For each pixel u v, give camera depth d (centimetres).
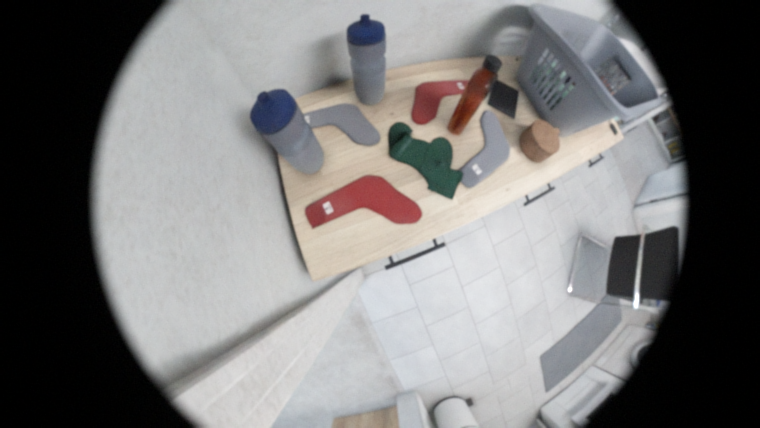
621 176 148.7
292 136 29.0
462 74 52.7
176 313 9.9
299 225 42.4
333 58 43.8
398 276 126.0
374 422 88.7
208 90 22.7
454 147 47.1
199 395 6.8
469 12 38.6
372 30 28.3
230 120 29.4
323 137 46.9
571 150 48.8
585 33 39.3
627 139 162.7
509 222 134.6
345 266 40.9
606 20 38.7
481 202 44.4
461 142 47.4
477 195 44.7
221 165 24.5
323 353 112.4
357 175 45.0
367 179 44.3
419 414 80.5
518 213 136.2
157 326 7.7
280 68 39.6
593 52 44.4
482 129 48.2
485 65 29.0
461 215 43.7
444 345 115.6
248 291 21.7
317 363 110.2
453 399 101.0
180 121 16.2
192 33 17.4
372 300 122.2
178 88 15.7
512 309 120.8
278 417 94.7
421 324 119.1
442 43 49.0
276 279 30.4
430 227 43.0
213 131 23.5
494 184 45.4
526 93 51.4
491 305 121.8
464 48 52.6
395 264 47.9
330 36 37.0
